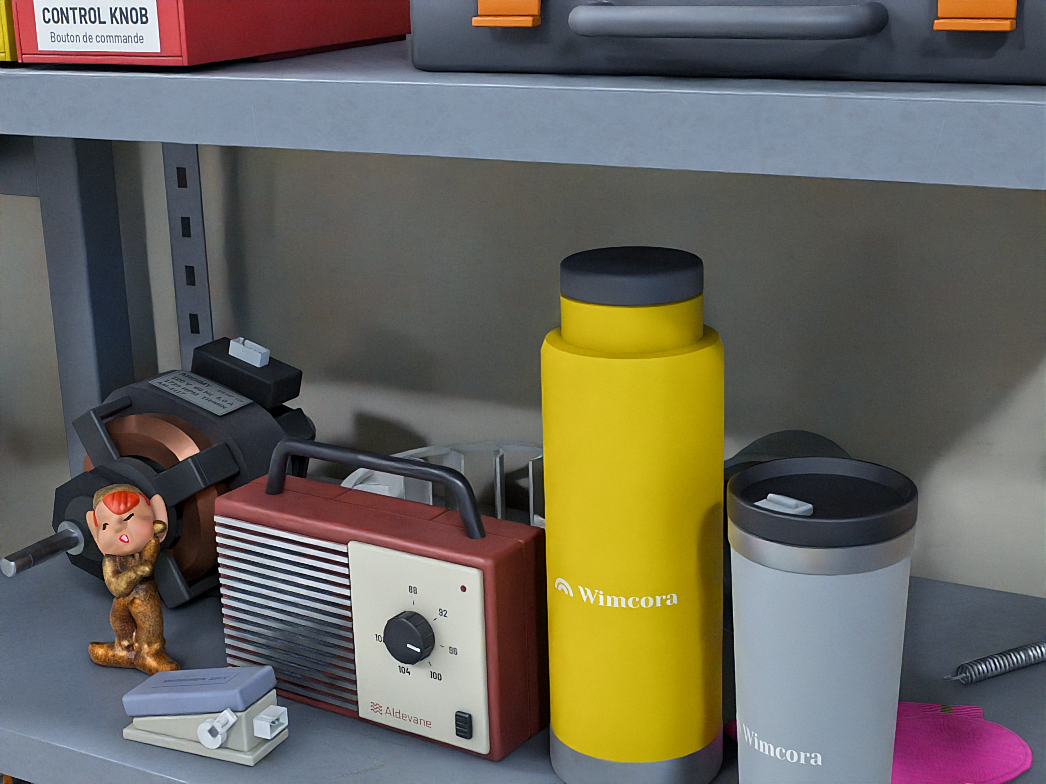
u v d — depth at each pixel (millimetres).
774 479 748
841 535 680
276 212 1277
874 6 603
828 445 980
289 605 905
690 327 766
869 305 1061
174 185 1251
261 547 905
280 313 1301
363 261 1249
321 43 817
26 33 775
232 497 921
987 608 1024
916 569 1093
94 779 882
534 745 872
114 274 1316
